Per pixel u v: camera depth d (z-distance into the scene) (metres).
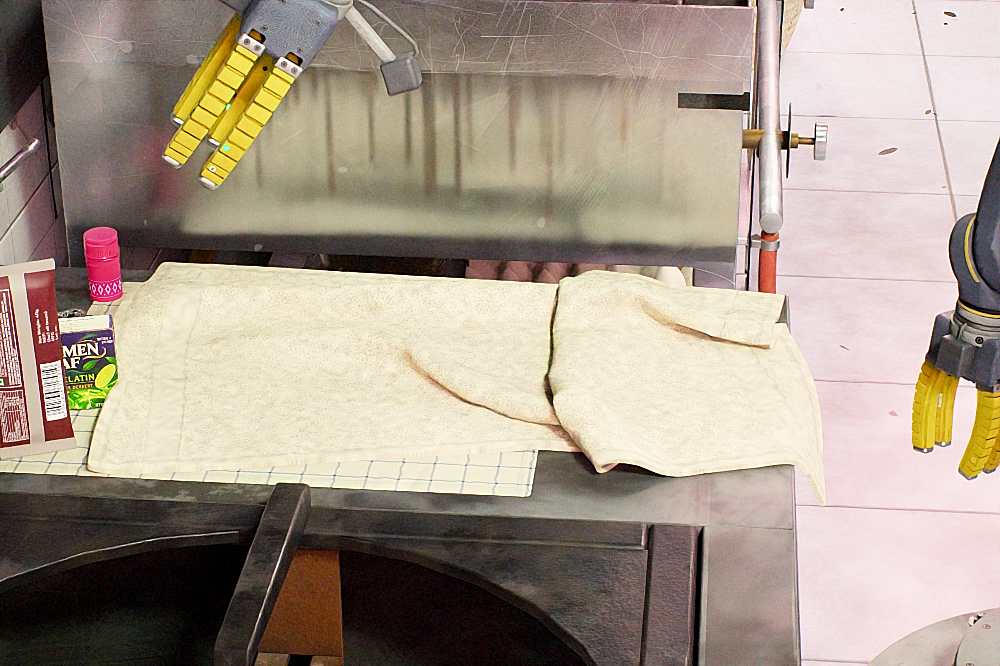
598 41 1.925
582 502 1.657
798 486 2.828
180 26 1.959
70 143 2.023
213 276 1.999
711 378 1.819
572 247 2.019
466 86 1.957
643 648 1.486
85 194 2.045
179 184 2.030
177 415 1.770
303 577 1.661
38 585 1.849
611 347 1.837
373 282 1.984
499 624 1.793
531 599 1.543
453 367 1.792
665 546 1.597
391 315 1.917
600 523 1.625
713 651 1.486
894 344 3.173
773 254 2.048
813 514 2.767
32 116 2.212
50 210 2.284
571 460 1.712
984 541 2.707
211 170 1.569
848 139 3.861
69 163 2.032
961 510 2.771
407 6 1.929
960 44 4.285
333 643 1.686
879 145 3.835
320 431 1.746
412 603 1.821
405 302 1.919
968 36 4.325
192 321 1.909
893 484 2.828
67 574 1.863
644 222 2.000
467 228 2.021
